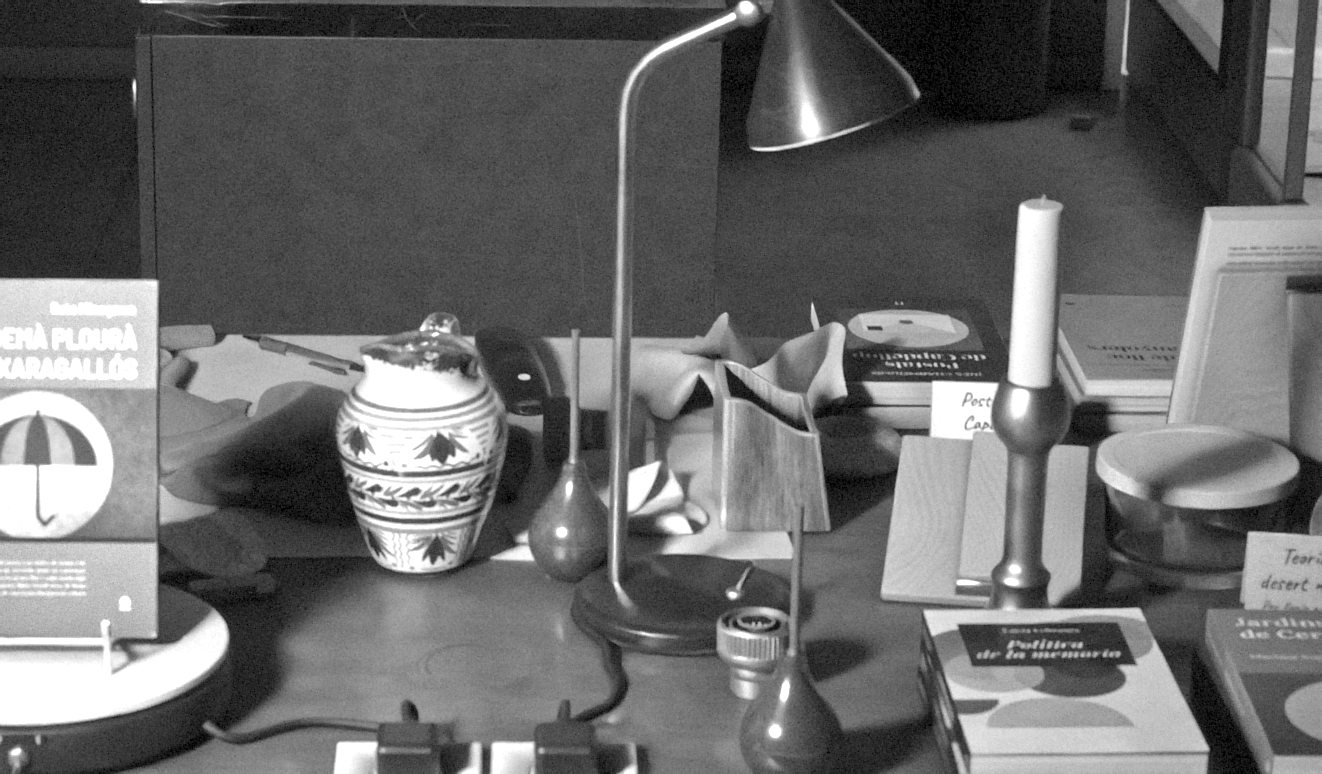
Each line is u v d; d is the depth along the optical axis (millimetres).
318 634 2213
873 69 2087
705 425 2607
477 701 2119
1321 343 2392
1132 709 2009
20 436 2047
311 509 2400
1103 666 2067
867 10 7276
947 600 2278
